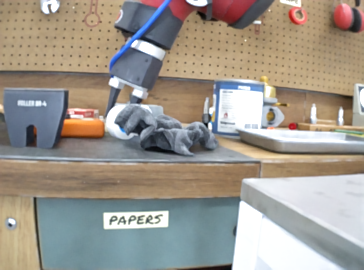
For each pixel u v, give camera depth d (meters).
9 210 0.402
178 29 0.568
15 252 0.409
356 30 1.105
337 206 0.184
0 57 0.866
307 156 0.524
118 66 0.564
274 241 0.203
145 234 0.459
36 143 0.486
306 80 1.150
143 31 0.527
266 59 1.097
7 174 0.375
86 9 0.922
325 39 1.158
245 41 1.070
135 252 0.458
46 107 0.444
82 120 0.580
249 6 0.561
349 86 1.211
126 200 0.446
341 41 1.180
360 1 1.110
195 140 0.493
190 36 1.019
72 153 0.428
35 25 0.885
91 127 0.581
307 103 1.187
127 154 0.450
